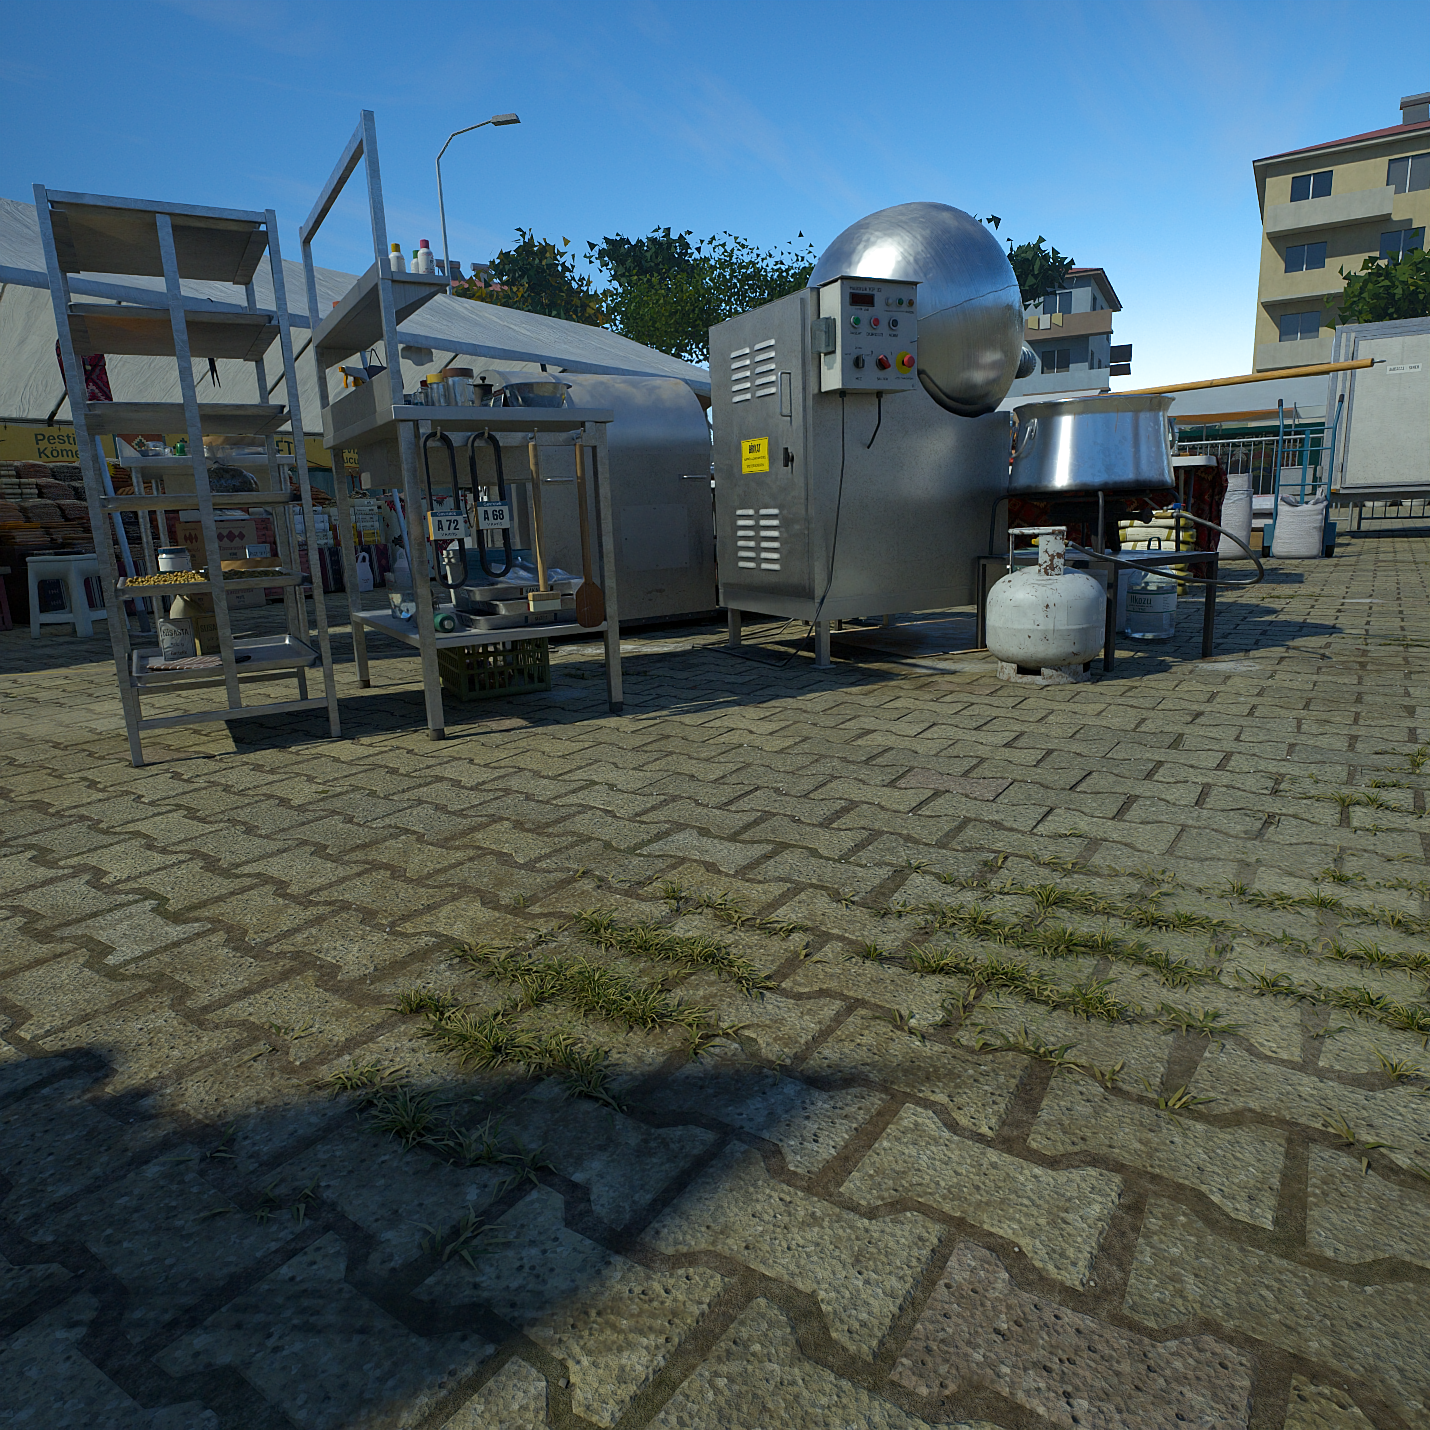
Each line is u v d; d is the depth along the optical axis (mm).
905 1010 1111
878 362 3095
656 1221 798
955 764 2118
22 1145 932
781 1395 638
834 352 3071
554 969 1238
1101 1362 653
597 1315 708
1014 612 2920
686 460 4499
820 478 3236
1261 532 8588
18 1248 801
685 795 1974
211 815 1973
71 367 2200
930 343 3329
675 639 4288
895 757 2193
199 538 6508
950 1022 1087
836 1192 827
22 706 3297
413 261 2444
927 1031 1070
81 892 1577
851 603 3380
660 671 3467
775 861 1588
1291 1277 718
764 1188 832
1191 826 1677
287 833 1835
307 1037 1105
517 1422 628
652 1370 661
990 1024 1074
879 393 3198
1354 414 8900
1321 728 2292
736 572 3767
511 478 3080
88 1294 748
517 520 4213
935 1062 1006
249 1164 889
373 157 2229
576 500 4218
